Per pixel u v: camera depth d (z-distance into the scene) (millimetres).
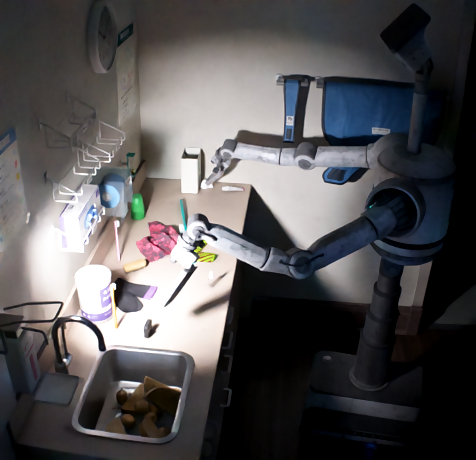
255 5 2730
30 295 1853
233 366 3296
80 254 2315
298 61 2841
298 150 2729
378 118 2815
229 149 2827
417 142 2245
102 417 2010
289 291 3507
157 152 3166
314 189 3167
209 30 2815
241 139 3076
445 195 2229
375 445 2801
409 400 2748
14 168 1671
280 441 2848
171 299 2105
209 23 2797
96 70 2276
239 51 2850
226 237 2014
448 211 2289
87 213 2088
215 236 2005
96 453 1706
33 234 1849
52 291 2042
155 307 2305
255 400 3081
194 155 3137
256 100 2964
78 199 2090
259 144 3078
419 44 2020
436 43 2708
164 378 2133
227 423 2945
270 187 3191
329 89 2777
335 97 2789
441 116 2769
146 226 2811
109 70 2357
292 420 2964
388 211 2103
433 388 3139
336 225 3257
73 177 2174
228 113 3014
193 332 2187
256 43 2821
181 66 2919
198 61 2897
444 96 2726
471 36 2653
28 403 1814
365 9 2676
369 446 2796
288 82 2798
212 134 3081
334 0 2674
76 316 1798
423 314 3684
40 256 1917
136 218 2854
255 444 2832
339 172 2974
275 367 3292
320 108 2945
